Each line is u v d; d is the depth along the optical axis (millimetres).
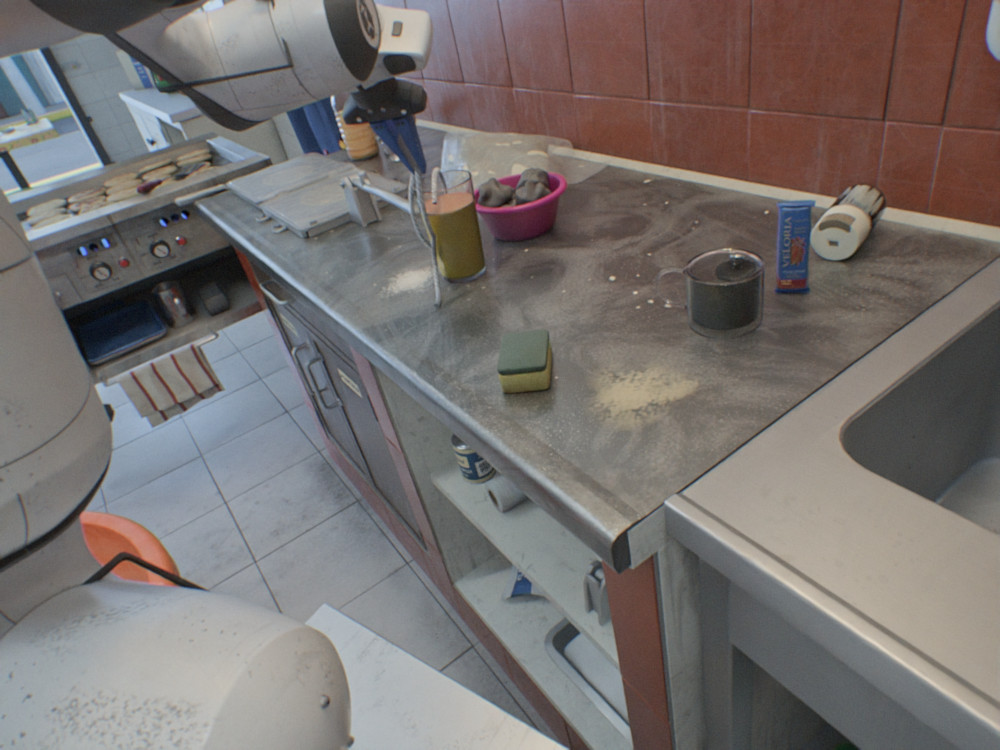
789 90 951
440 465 1335
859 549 504
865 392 642
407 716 620
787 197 1023
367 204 1288
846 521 526
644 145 1230
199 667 245
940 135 823
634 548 580
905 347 685
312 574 1802
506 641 1350
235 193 1668
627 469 619
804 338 730
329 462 2186
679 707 767
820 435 607
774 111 987
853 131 905
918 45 795
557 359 791
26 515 226
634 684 804
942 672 417
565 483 617
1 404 215
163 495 2217
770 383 680
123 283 1757
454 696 627
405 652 676
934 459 768
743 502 561
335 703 269
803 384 669
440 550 1431
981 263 781
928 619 451
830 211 844
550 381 757
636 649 744
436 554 1467
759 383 683
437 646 1545
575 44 1256
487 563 1522
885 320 728
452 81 1671
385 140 820
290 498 2076
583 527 587
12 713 246
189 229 1797
